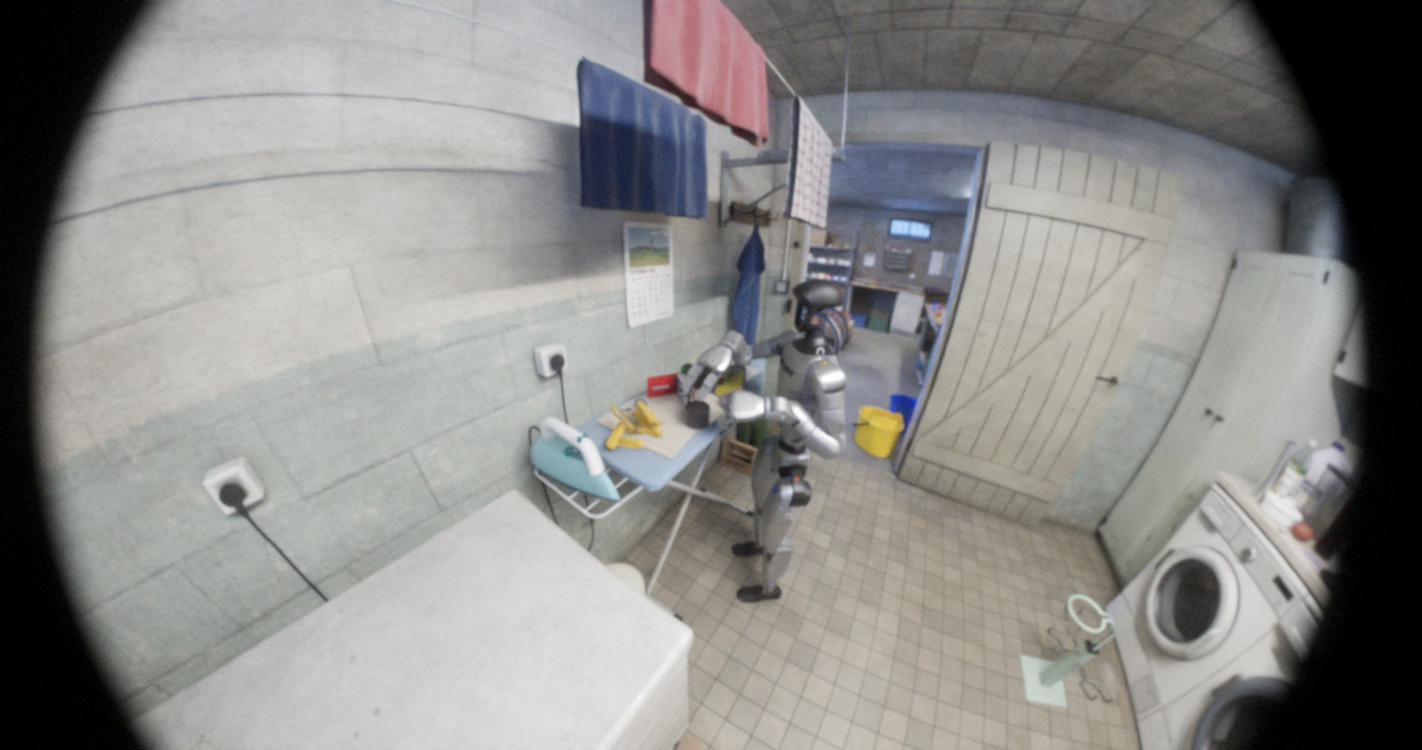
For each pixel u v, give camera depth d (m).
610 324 0.989
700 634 1.079
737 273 1.651
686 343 1.397
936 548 1.391
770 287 2.015
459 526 0.568
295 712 0.184
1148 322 0.881
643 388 1.214
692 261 1.278
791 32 0.913
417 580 0.440
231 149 0.192
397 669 0.300
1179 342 0.793
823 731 0.743
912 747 0.645
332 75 0.268
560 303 0.815
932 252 4.946
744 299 1.575
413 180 0.448
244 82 0.167
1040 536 1.341
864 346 4.605
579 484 0.669
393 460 0.535
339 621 0.329
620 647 0.398
